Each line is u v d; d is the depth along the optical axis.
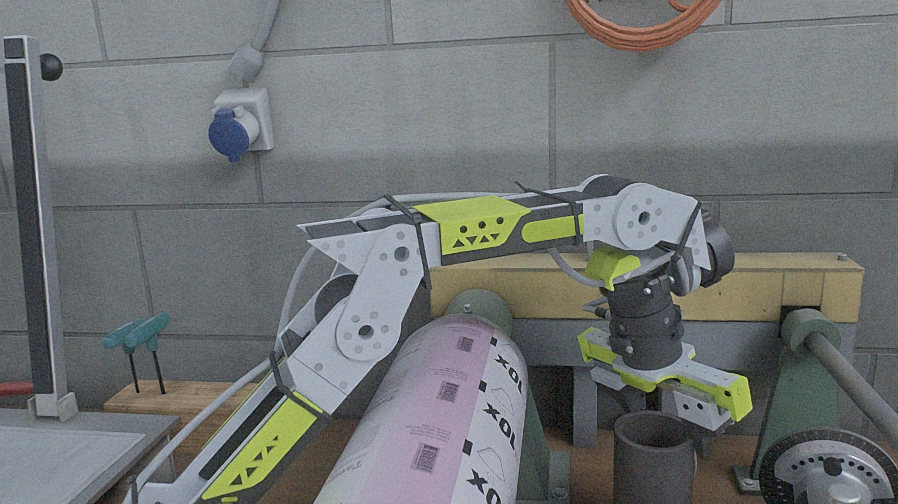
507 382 0.578
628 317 0.596
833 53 0.757
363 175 0.889
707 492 0.777
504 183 0.860
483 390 0.537
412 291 0.494
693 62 0.783
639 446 0.621
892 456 0.826
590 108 0.817
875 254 0.809
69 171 0.960
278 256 0.942
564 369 0.918
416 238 0.485
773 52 0.766
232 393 0.539
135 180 0.946
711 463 0.831
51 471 0.709
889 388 0.851
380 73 0.847
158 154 0.929
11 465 0.724
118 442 0.759
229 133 0.827
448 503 0.397
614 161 0.830
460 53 0.824
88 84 0.918
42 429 0.796
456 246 0.498
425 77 0.839
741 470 0.801
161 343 1.016
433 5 0.814
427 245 0.489
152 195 0.949
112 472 0.703
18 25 0.911
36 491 0.675
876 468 0.626
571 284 0.798
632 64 0.795
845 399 0.865
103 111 0.925
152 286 0.990
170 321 0.944
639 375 0.611
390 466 0.418
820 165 0.792
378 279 0.482
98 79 0.913
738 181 0.812
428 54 0.831
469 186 0.869
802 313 0.729
